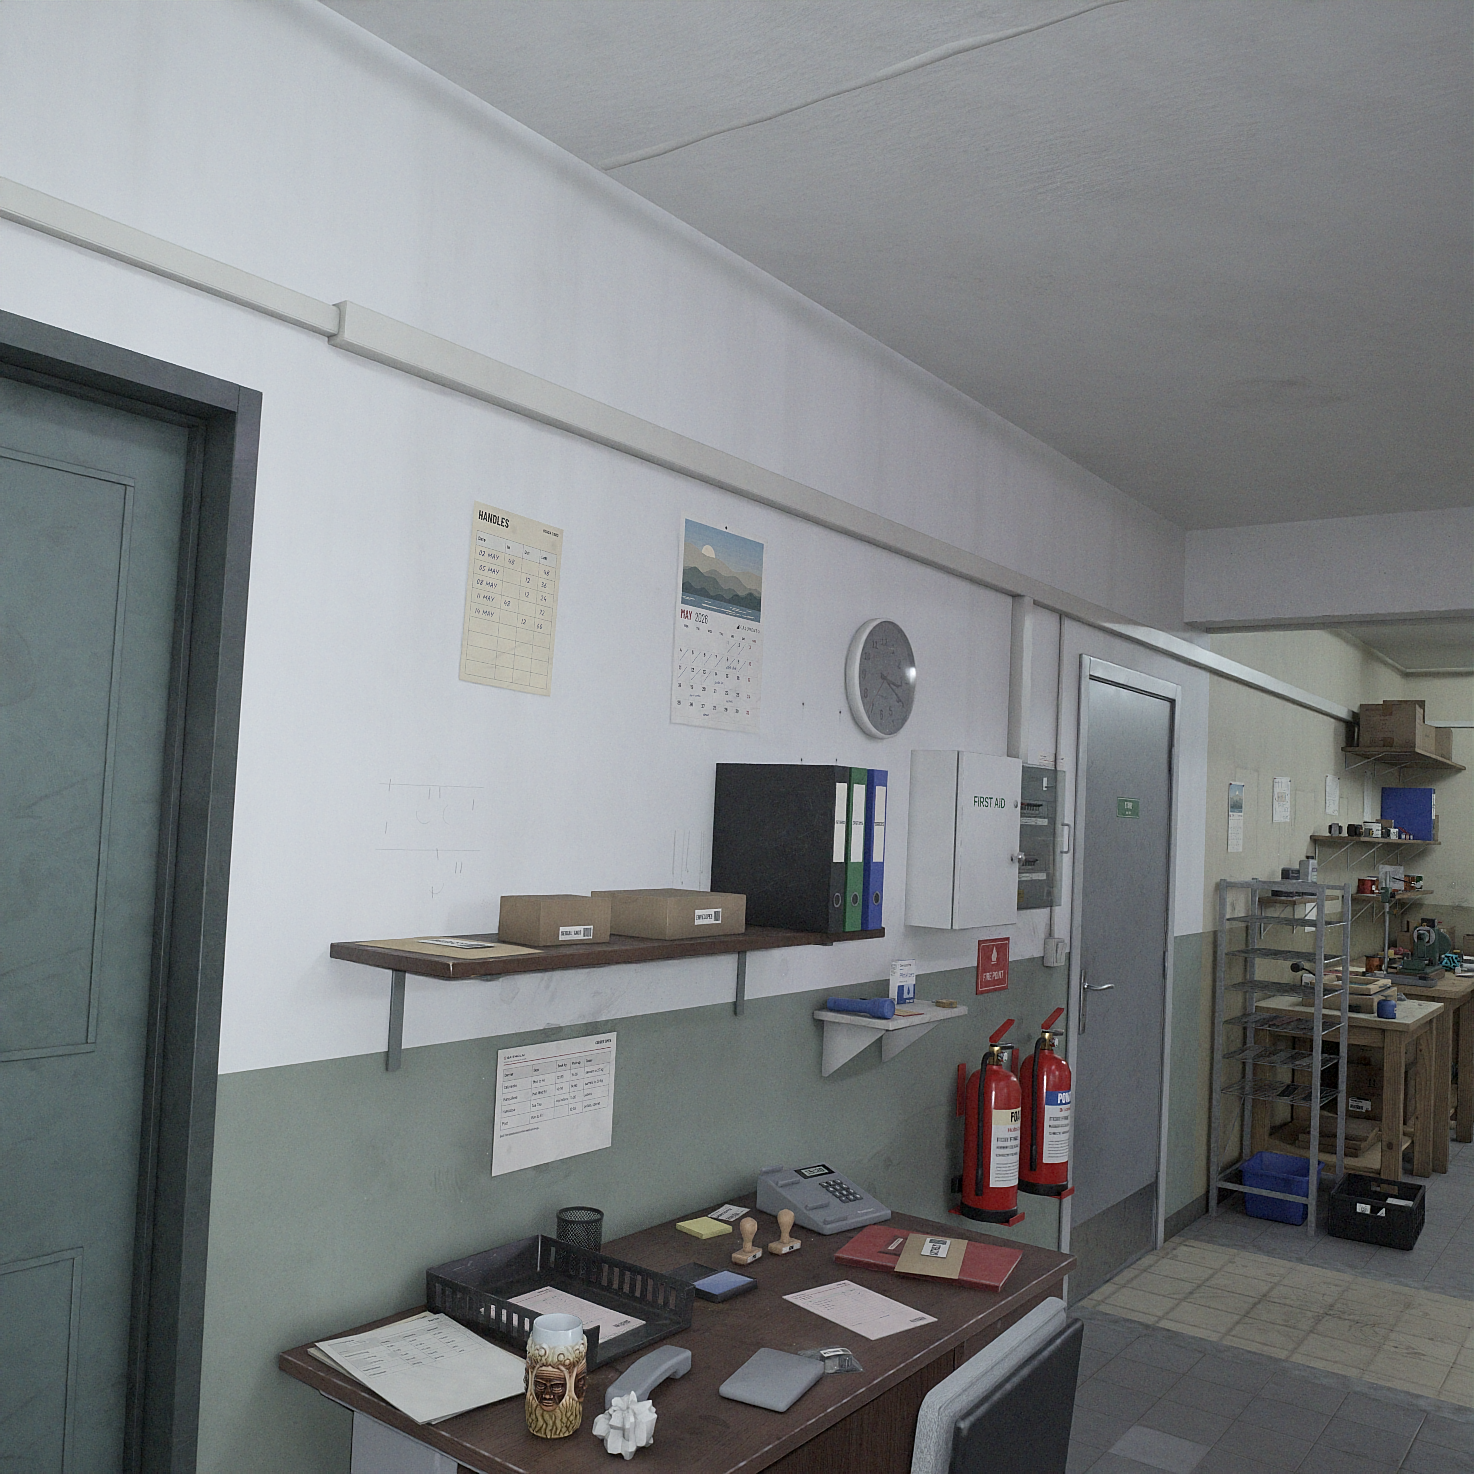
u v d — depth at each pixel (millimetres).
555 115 2204
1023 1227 3890
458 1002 2135
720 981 2697
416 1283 2066
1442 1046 6130
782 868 2555
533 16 1924
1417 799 7933
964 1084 3566
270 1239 1855
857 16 1889
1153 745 4766
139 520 1802
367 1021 1991
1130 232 2537
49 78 1595
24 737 1679
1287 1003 5853
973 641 3603
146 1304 1780
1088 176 2326
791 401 2893
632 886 2477
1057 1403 1707
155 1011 1800
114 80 1662
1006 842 3429
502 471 2207
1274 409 3549
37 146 1585
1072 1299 4201
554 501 2306
